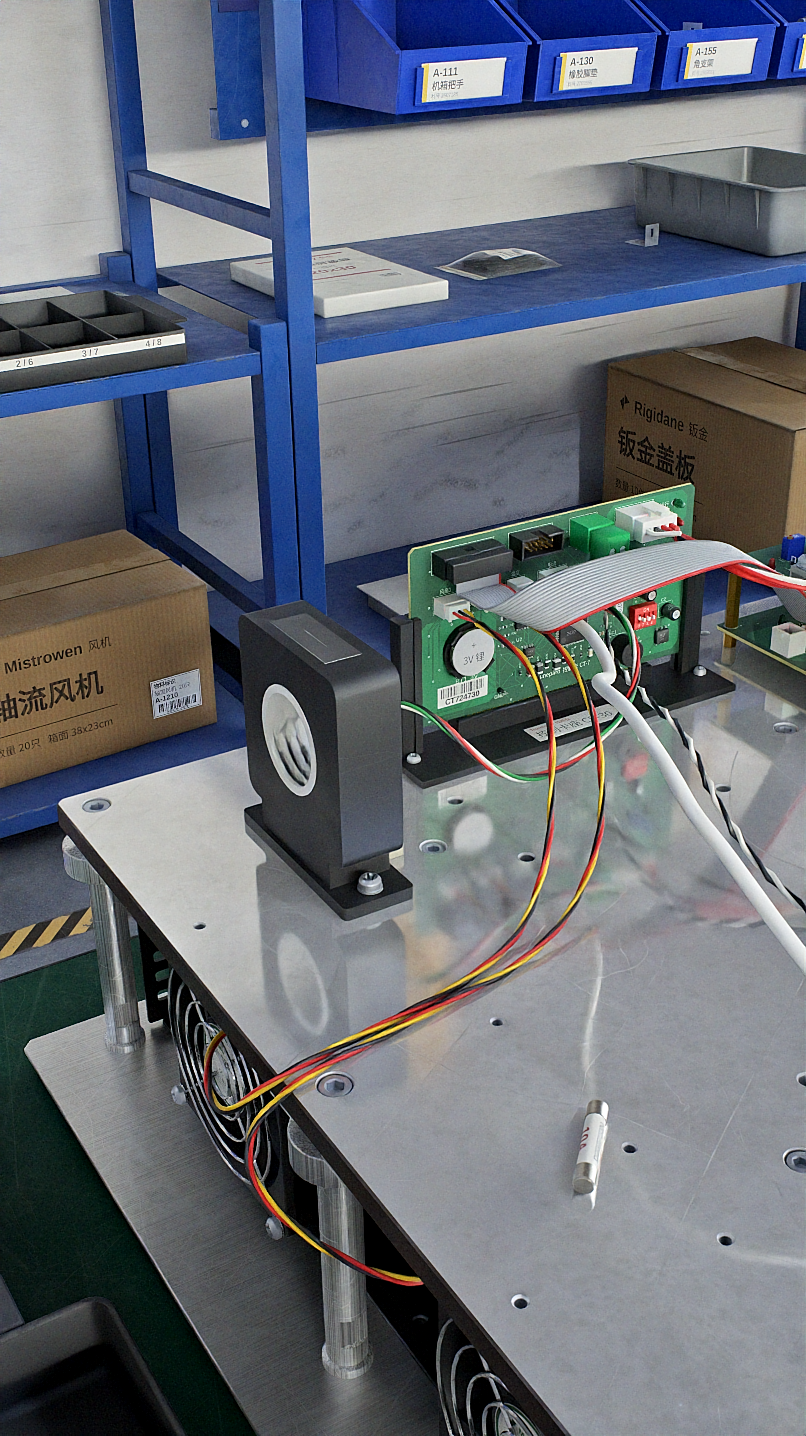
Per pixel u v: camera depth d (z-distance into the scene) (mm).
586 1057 478
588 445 3269
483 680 649
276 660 542
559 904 550
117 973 645
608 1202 425
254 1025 494
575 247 2680
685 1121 452
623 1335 386
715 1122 452
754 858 548
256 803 615
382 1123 454
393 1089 467
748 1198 426
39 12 2391
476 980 513
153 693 2333
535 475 3228
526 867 571
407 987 510
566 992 506
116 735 2326
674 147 3088
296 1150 469
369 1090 466
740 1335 385
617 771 632
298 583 2276
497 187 2919
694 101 3070
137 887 564
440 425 3060
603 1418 365
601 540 626
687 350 3152
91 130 2499
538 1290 399
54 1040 670
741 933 533
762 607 773
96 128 2502
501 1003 502
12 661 2185
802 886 558
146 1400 492
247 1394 510
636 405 3037
